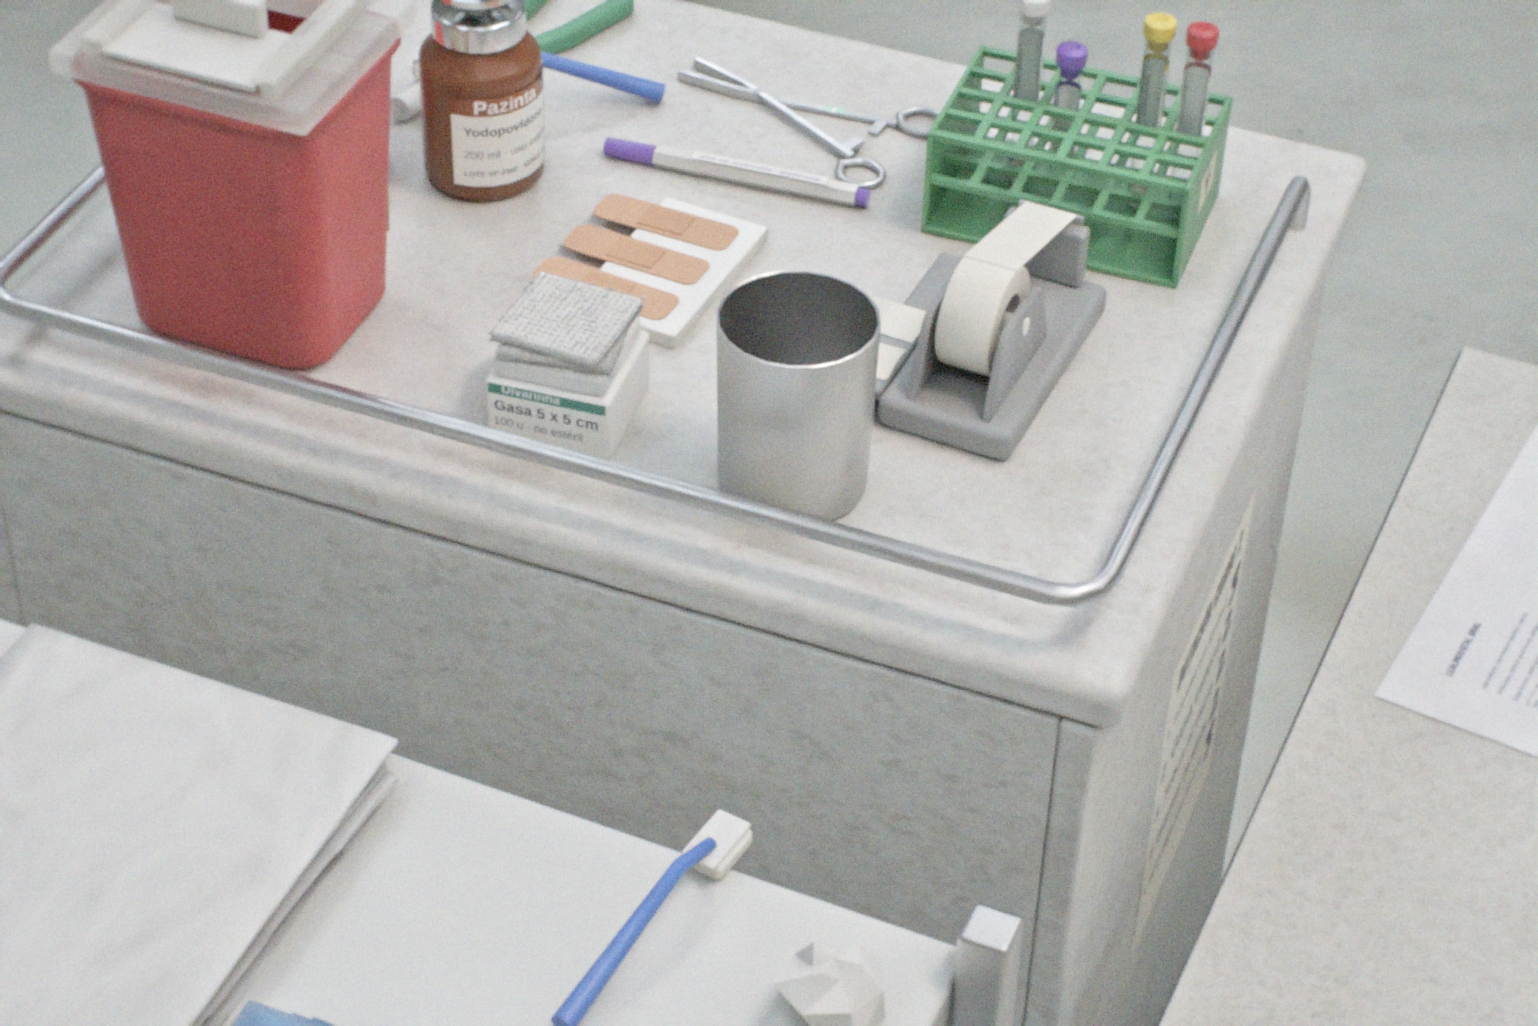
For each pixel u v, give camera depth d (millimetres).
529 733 1400
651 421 1379
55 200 3154
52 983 1198
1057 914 1339
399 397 1388
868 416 1307
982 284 1349
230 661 1451
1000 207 1510
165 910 1228
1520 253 3144
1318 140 3299
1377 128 3320
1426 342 3022
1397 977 1391
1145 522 1283
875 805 1341
